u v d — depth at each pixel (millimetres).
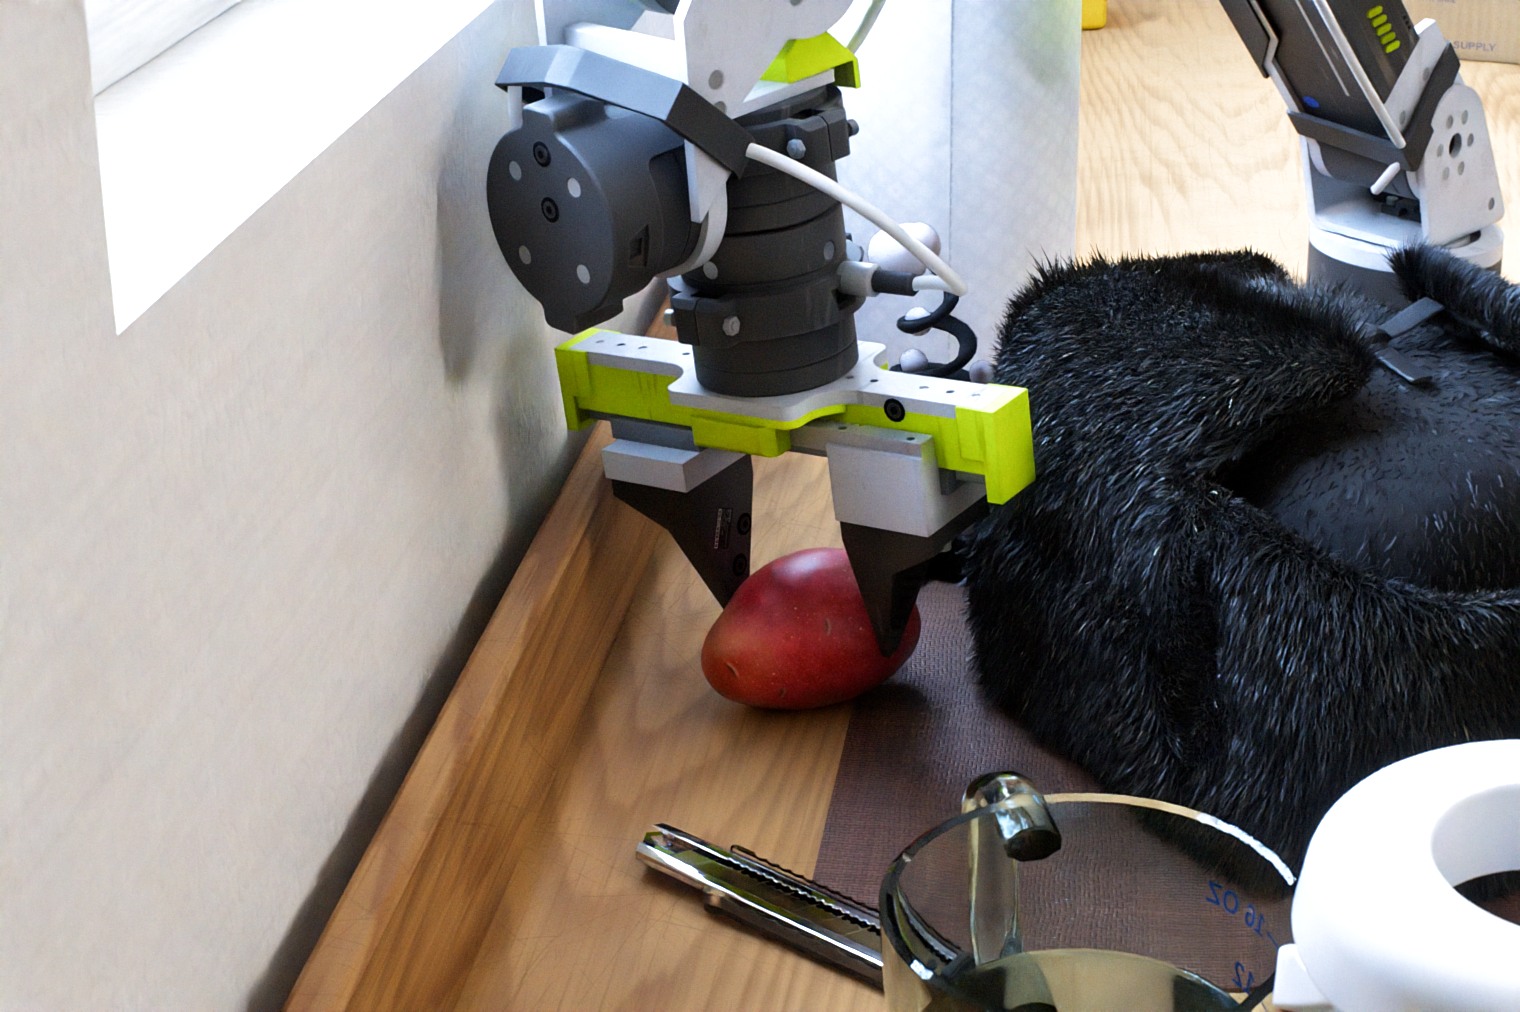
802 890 759
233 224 593
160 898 560
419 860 670
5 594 471
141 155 655
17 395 472
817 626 855
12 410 470
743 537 894
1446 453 742
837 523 1036
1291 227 1412
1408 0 1796
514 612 804
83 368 504
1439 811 401
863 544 827
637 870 789
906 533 813
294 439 644
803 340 810
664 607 965
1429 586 729
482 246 830
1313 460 753
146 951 552
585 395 889
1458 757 417
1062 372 815
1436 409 763
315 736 674
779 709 876
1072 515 803
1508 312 788
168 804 564
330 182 662
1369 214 1138
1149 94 1697
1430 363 798
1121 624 783
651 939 753
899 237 765
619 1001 723
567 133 741
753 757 856
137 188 625
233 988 612
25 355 475
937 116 1046
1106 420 788
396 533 745
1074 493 803
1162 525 761
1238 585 732
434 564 790
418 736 779
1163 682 776
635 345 880
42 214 478
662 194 751
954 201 1061
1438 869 404
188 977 580
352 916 639
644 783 840
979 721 873
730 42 742
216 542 589
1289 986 406
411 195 741
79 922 512
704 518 874
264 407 619
